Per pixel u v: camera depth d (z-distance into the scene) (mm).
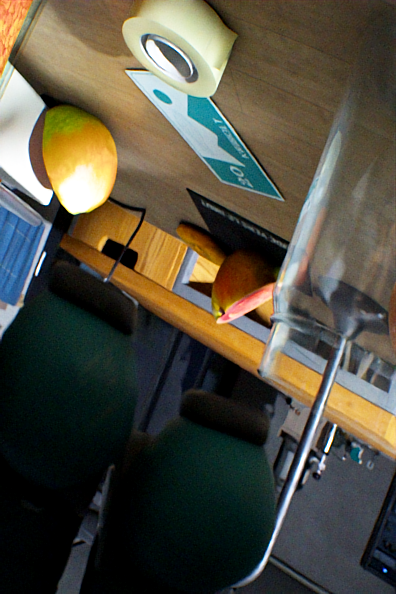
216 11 233
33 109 465
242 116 317
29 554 57
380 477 6749
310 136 289
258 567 512
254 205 454
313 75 235
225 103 314
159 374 4938
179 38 229
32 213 507
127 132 473
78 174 448
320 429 3256
